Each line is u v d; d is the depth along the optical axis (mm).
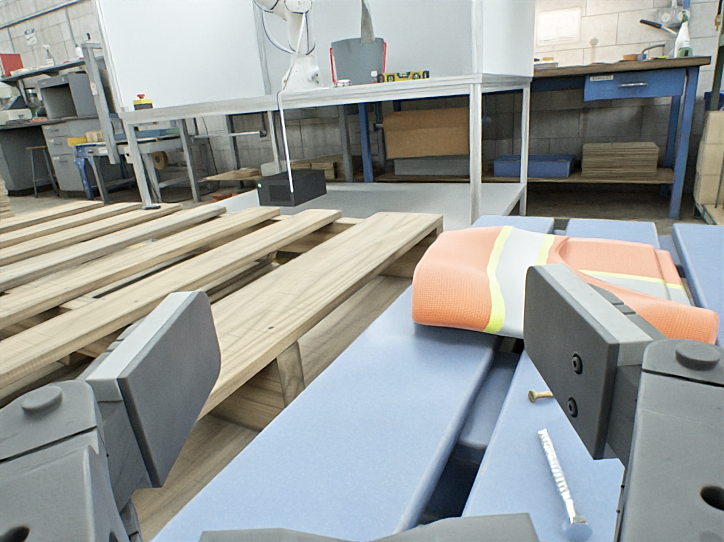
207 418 555
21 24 5780
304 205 2710
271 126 3470
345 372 399
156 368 78
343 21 2979
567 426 312
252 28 3215
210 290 968
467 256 532
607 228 720
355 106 3601
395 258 702
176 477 467
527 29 2298
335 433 326
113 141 4347
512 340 698
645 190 3266
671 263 559
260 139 4669
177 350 86
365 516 258
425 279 460
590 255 584
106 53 2270
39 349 486
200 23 2798
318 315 524
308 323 507
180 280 656
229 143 4873
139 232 958
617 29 3007
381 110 3882
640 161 2813
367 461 298
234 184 5042
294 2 1790
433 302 431
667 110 3038
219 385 396
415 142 3188
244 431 527
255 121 4620
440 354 414
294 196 2679
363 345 440
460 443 341
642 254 575
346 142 3424
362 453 305
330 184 3323
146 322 86
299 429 333
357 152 4220
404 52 2878
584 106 3259
